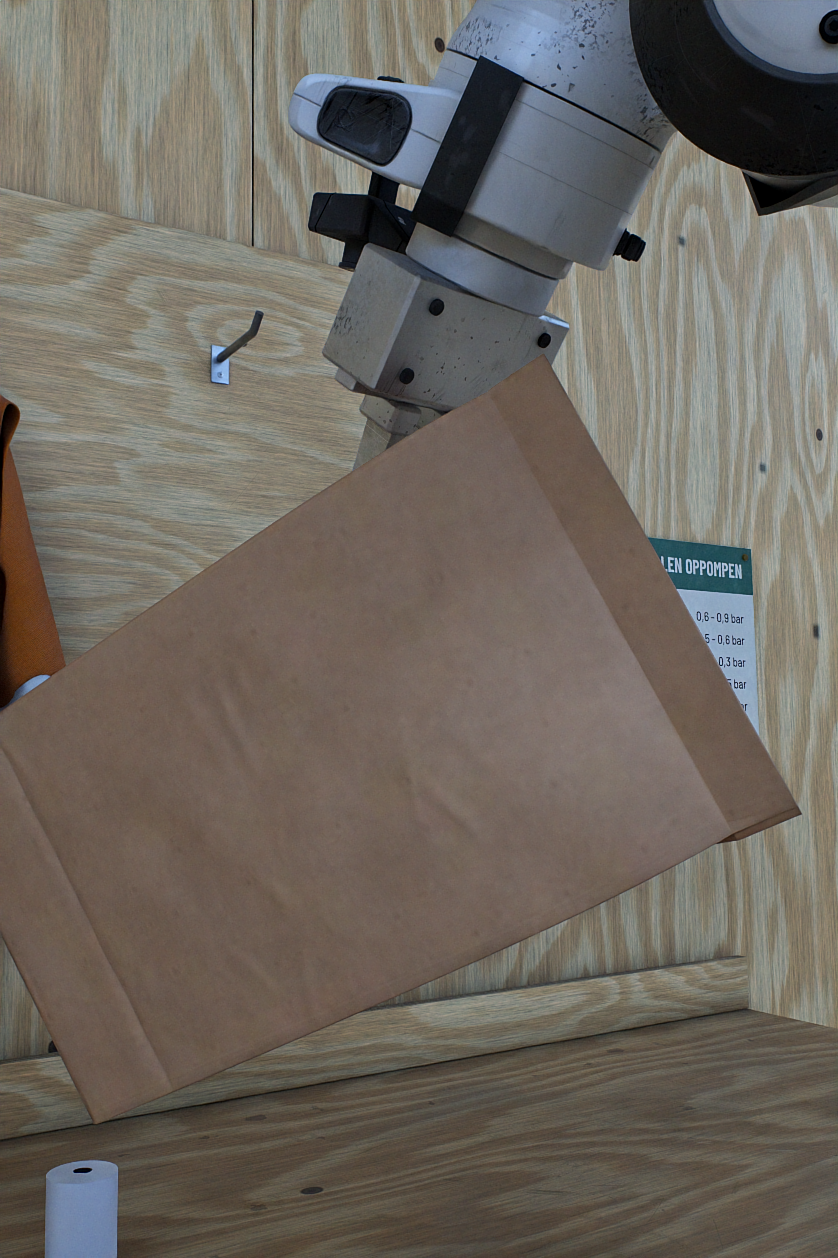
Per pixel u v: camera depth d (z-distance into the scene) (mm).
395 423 470
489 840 433
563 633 426
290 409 1178
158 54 1153
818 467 1615
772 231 1612
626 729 422
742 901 1460
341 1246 745
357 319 448
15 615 954
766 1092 1068
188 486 1113
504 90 402
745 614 1504
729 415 1532
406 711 439
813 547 1594
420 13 1328
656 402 1465
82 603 1049
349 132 422
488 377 478
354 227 491
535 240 422
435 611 433
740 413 1543
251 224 1189
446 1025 1194
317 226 507
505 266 439
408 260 449
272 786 464
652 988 1342
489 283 441
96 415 1072
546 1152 915
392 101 416
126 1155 922
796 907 1509
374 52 1290
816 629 1580
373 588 438
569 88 402
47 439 1047
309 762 455
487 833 433
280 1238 758
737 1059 1185
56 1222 697
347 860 455
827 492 1620
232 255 1161
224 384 1143
